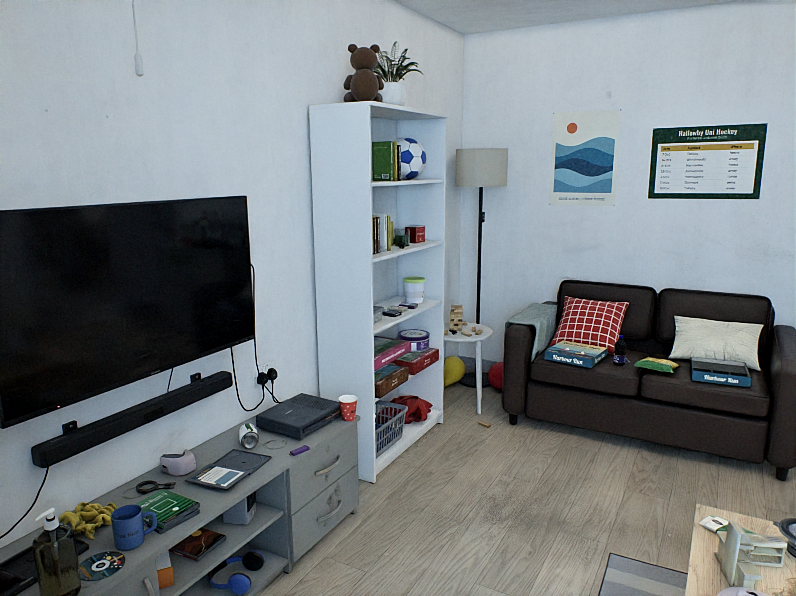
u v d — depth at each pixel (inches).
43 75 65.37
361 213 103.65
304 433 91.49
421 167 122.54
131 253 72.53
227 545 78.76
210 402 92.20
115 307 71.35
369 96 101.33
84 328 68.13
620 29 141.61
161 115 79.18
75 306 66.91
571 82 149.23
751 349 123.76
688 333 129.59
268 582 86.47
